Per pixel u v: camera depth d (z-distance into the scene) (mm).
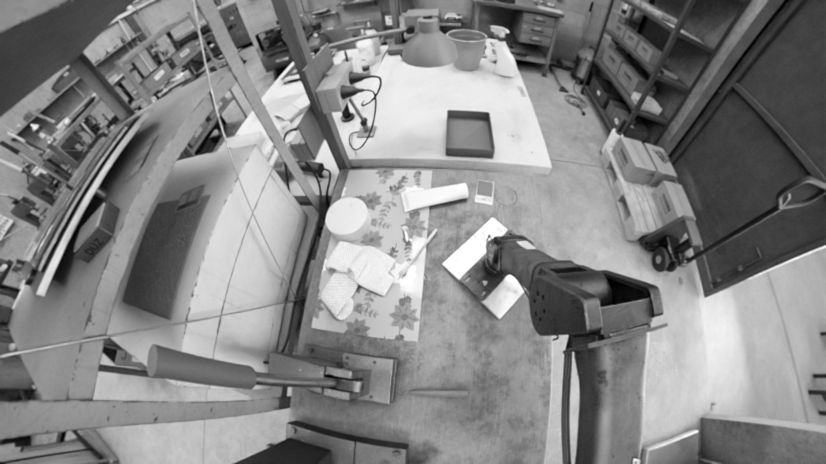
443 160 794
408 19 993
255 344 492
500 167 792
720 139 1006
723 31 632
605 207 1648
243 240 466
